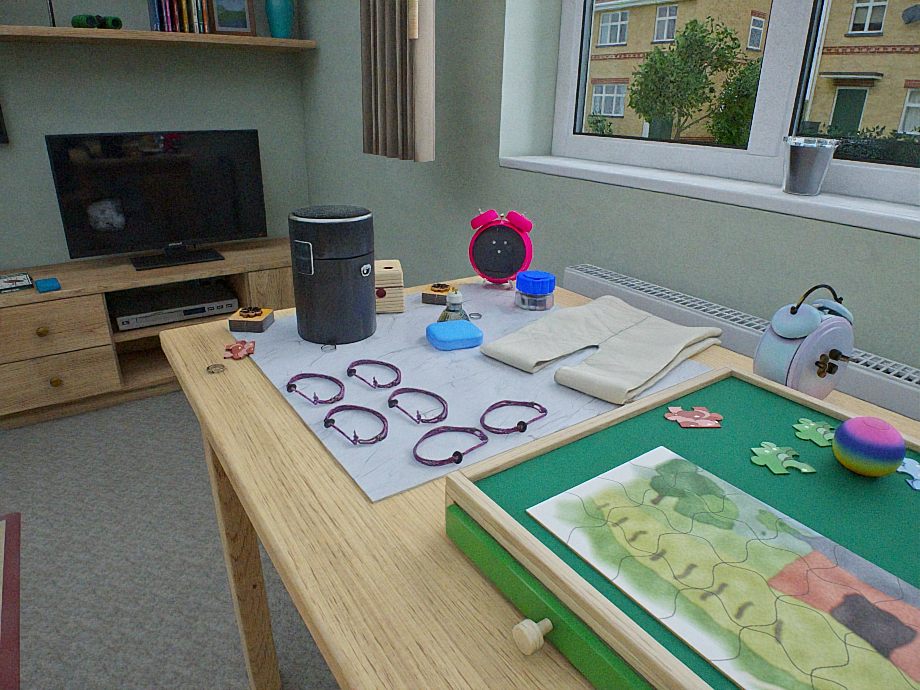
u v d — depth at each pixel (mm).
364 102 1476
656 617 320
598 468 457
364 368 712
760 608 325
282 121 2475
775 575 349
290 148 2533
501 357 729
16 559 1358
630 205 1177
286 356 740
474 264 1010
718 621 317
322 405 623
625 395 646
